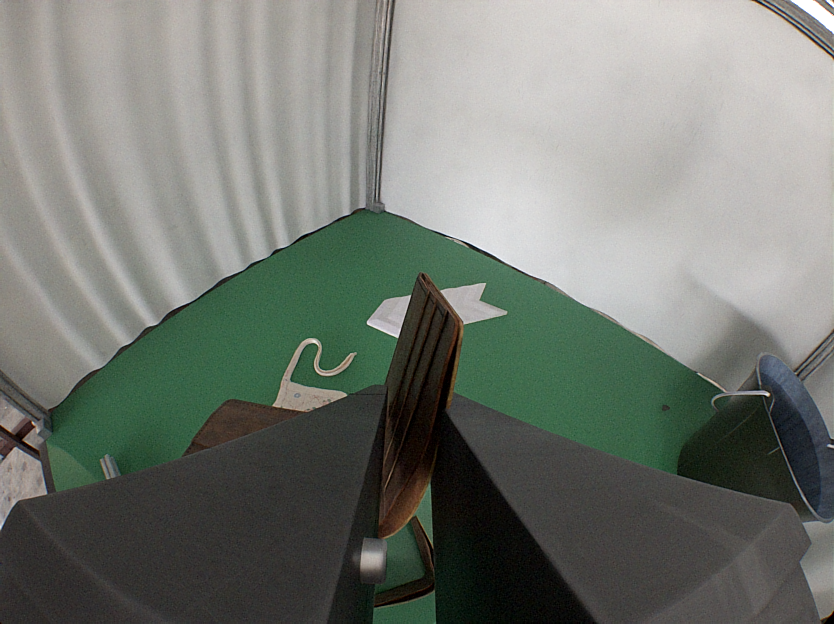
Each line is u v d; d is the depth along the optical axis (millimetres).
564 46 372
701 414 418
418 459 67
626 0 239
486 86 515
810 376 237
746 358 402
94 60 149
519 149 567
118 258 342
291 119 530
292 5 349
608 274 576
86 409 290
